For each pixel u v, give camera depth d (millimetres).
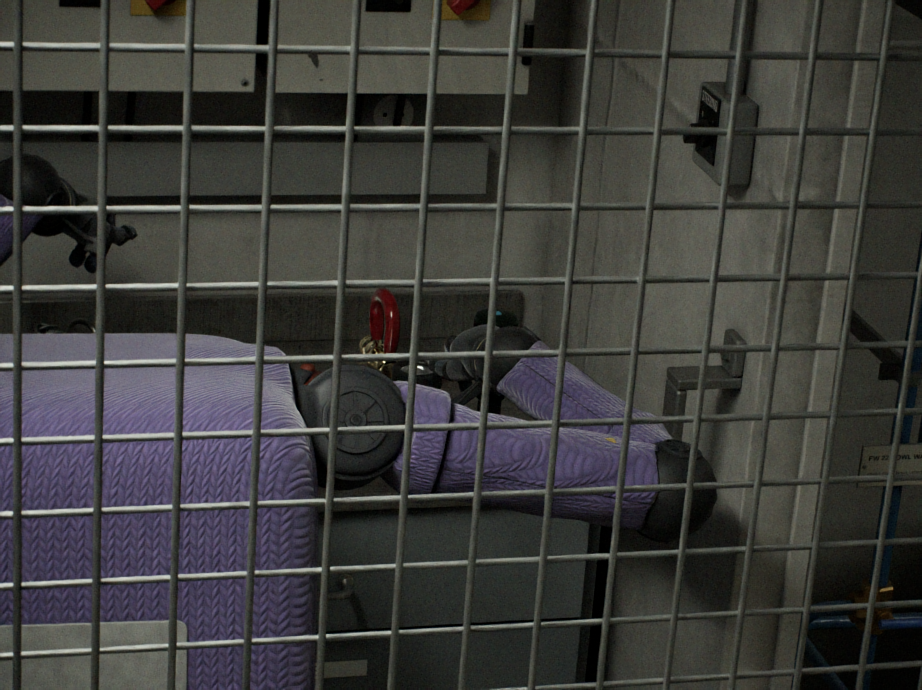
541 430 2200
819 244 2342
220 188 2870
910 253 3220
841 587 3400
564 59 2974
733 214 2433
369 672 2717
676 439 2426
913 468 2637
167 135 2866
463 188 2955
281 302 2983
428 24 2745
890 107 3127
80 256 2689
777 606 2494
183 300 1181
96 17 2638
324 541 1255
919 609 3452
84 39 2644
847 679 3465
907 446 2624
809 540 2463
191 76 1139
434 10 1160
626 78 2746
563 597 2749
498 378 2451
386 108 2897
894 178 3169
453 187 2951
